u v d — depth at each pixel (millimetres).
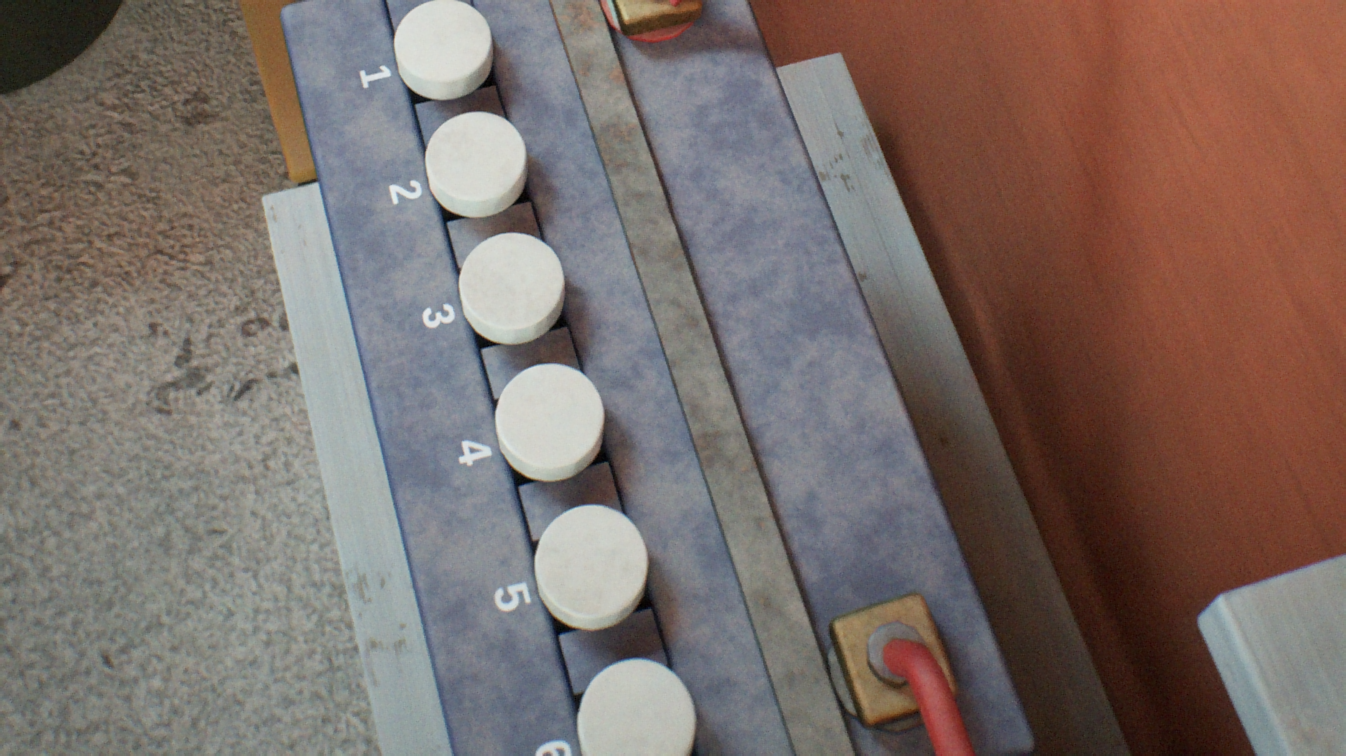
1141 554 792
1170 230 693
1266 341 640
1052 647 821
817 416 647
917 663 559
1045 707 807
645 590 617
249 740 1089
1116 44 701
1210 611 358
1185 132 663
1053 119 777
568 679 600
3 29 1225
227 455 1178
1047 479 884
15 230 1254
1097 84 726
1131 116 703
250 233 1260
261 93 1317
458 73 697
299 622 1125
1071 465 849
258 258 1250
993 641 609
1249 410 664
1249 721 352
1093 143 743
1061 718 805
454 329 658
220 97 1314
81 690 1099
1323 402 611
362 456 853
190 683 1104
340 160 692
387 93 708
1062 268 805
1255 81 606
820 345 661
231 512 1159
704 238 681
